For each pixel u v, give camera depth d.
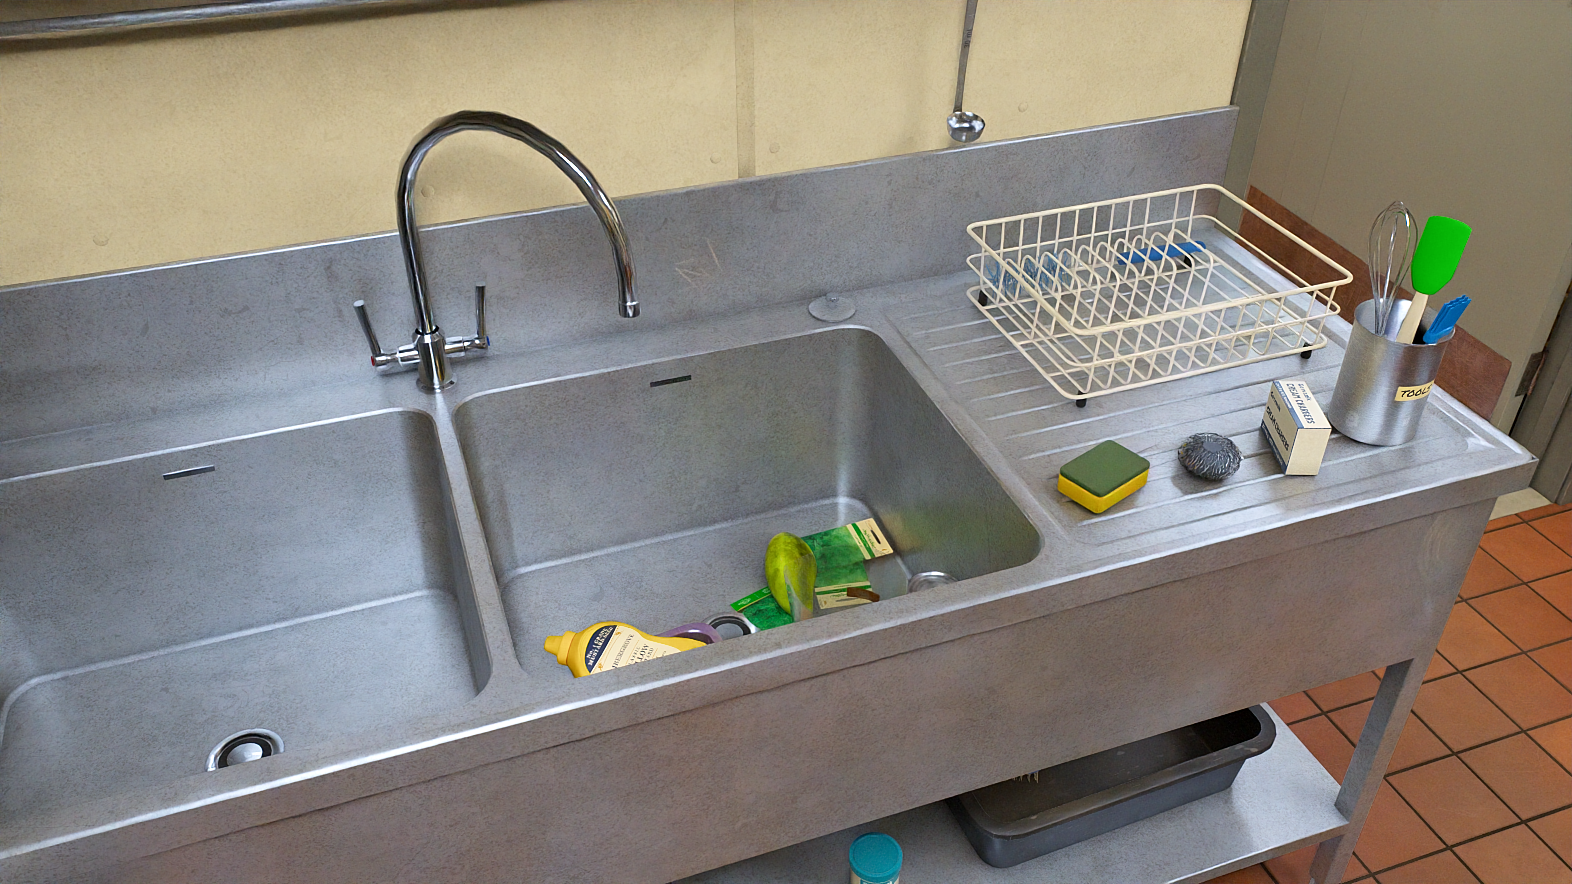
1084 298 1.900
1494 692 2.471
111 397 1.604
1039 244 1.873
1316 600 1.586
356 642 1.734
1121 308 1.876
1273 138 3.549
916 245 1.895
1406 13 3.019
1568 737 2.382
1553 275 2.760
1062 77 1.859
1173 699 1.599
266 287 1.594
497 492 1.768
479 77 1.572
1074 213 1.964
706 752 1.352
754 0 1.637
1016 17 1.779
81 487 1.564
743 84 1.693
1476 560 2.782
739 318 1.838
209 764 1.564
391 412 1.652
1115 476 1.492
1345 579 1.582
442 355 1.660
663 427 1.809
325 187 1.582
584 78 1.617
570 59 1.598
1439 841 2.195
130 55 1.429
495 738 1.226
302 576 1.734
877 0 1.694
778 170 1.783
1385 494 1.509
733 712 1.332
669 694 1.275
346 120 1.546
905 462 1.795
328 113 1.535
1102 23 1.832
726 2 1.626
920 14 1.727
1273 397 1.583
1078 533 1.461
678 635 1.606
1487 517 1.642
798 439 1.902
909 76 1.773
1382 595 1.630
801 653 1.308
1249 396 1.689
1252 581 1.518
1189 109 1.969
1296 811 1.998
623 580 1.835
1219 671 1.600
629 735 1.297
